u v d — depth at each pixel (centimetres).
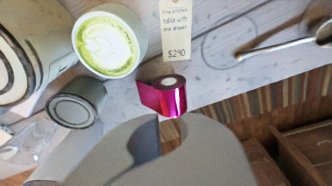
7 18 12.6
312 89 122.6
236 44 24.3
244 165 5.1
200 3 20.9
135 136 8.4
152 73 27.1
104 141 7.2
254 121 144.0
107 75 19.7
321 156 111.8
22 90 14.9
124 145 6.7
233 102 129.3
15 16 13.3
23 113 30.7
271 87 120.7
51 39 16.3
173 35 23.1
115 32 16.6
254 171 132.3
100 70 19.3
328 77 116.3
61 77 27.3
